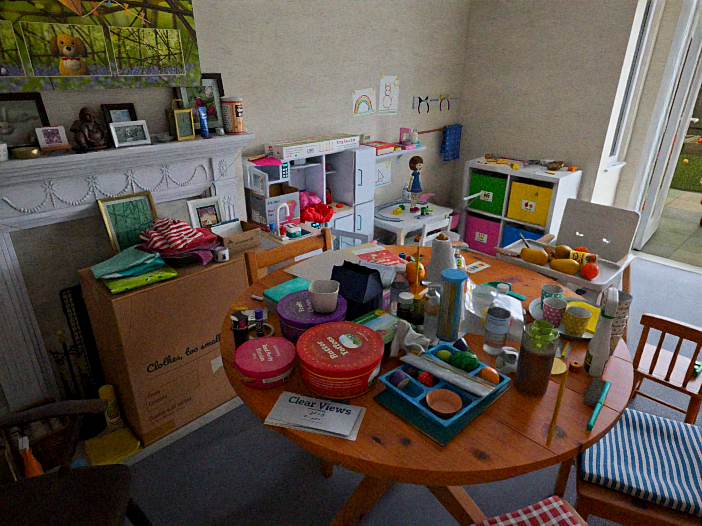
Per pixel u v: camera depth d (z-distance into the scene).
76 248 1.978
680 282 3.531
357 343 1.226
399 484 1.850
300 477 1.876
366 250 2.018
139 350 1.806
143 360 1.831
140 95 1.990
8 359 1.878
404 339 1.277
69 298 1.966
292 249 1.969
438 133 4.023
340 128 3.224
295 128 2.960
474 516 1.607
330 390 1.152
